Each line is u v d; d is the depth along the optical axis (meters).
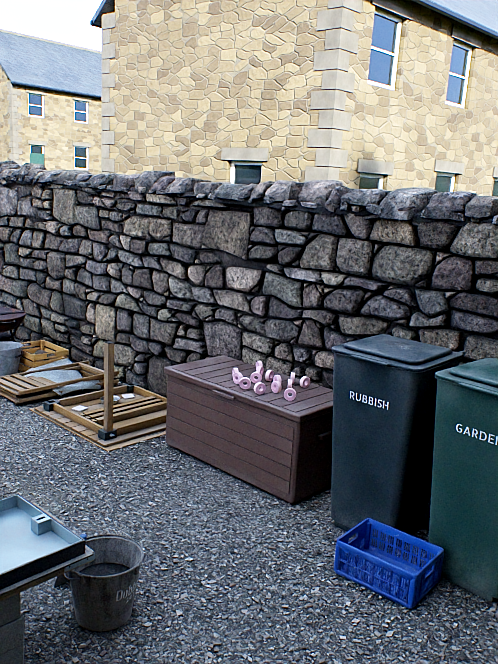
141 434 4.511
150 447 4.376
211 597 2.854
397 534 3.167
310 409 3.650
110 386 4.318
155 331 5.319
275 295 4.420
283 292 4.357
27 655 2.459
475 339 3.488
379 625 2.741
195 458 4.246
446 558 3.071
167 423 4.355
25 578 2.167
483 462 2.849
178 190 4.870
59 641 2.535
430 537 3.121
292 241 4.226
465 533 2.974
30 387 5.045
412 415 3.092
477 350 3.477
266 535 3.372
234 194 4.542
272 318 4.494
